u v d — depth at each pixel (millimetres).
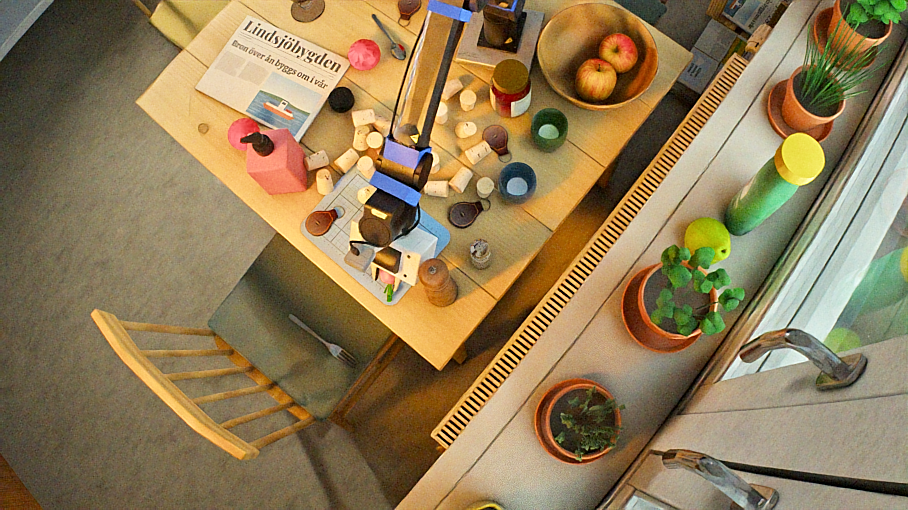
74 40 2332
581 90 1223
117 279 2064
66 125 2235
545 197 1232
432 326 1192
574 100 1193
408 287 1210
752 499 444
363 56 1279
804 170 772
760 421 566
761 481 474
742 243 996
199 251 2061
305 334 1505
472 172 1257
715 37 1996
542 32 1232
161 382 1118
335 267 1234
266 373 1491
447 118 1288
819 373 518
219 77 1354
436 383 1898
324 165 1270
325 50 1345
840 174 971
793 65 1063
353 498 1836
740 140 1038
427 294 1148
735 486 448
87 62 2296
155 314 2023
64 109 2254
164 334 2004
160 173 2143
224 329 1524
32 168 2206
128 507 1877
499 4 1162
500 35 1250
